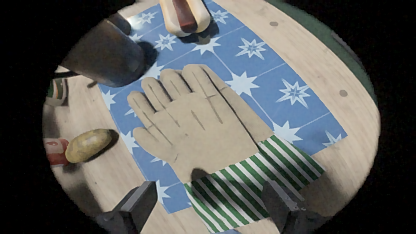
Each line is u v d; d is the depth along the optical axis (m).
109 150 0.213
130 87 0.216
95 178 0.213
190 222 0.180
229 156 0.153
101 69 0.163
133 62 0.189
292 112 0.172
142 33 0.227
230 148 0.155
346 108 0.163
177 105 0.170
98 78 0.179
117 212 0.061
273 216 0.080
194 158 0.159
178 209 0.181
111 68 0.170
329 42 0.978
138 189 0.085
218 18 0.205
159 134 0.170
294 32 0.185
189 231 0.178
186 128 0.165
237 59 0.191
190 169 0.160
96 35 0.125
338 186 0.154
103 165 0.212
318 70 0.174
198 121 0.163
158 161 0.194
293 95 0.174
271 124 0.174
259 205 0.143
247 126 0.173
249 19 0.199
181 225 0.181
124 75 0.193
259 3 0.200
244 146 0.155
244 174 0.151
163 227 0.185
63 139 0.223
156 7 0.232
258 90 0.182
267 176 0.145
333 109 0.166
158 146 0.168
